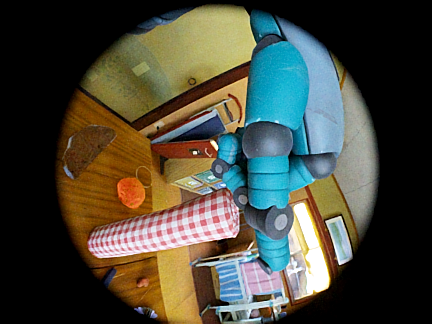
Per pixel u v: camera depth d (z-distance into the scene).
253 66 0.062
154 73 1.026
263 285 1.308
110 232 0.211
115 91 1.059
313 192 2.530
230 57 1.046
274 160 0.057
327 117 0.054
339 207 2.290
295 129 0.059
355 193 1.922
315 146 0.058
